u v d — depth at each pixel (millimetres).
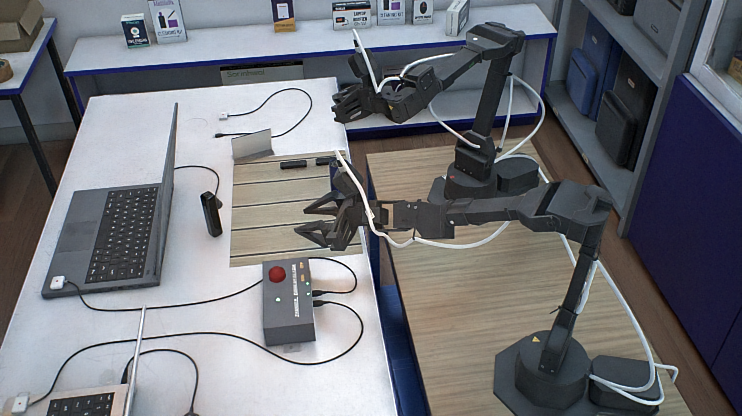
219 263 1405
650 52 2345
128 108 1878
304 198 1559
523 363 1248
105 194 1563
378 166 1855
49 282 1352
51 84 3018
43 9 2722
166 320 1291
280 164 1646
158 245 1287
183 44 2825
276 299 1254
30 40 2609
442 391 1302
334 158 1659
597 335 1396
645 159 2356
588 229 1022
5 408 1136
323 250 1426
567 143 3083
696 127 1990
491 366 1343
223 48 2790
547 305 1461
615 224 2658
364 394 1155
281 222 1497
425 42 2790
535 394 1244
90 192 1570
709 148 1937
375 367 1197
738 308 1877
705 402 2044
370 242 2077
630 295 2375
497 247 1601
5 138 3156
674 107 2096
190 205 1551
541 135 3137
